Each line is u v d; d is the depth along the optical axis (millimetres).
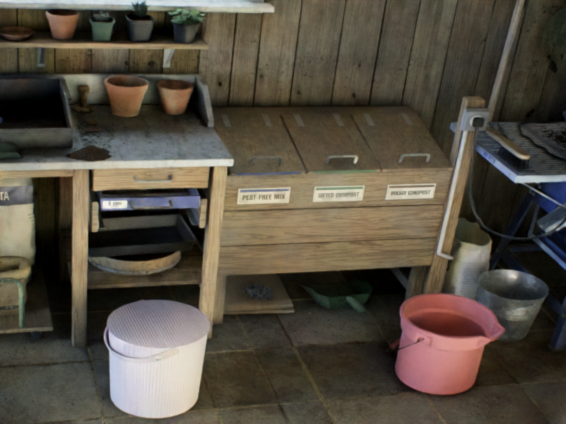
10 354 3687
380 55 4077
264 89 4034
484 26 4119
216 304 3938
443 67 4185
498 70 4178
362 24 3986
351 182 3770
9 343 3751
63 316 3951
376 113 4076
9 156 3292
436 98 4245
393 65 4114
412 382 3680
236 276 4282
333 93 4116
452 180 3875
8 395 3465
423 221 3943
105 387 3551
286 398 3580
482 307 3725
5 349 3714
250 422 3438
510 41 4107
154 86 3876
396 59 4103
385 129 3966
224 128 3819
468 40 4135
